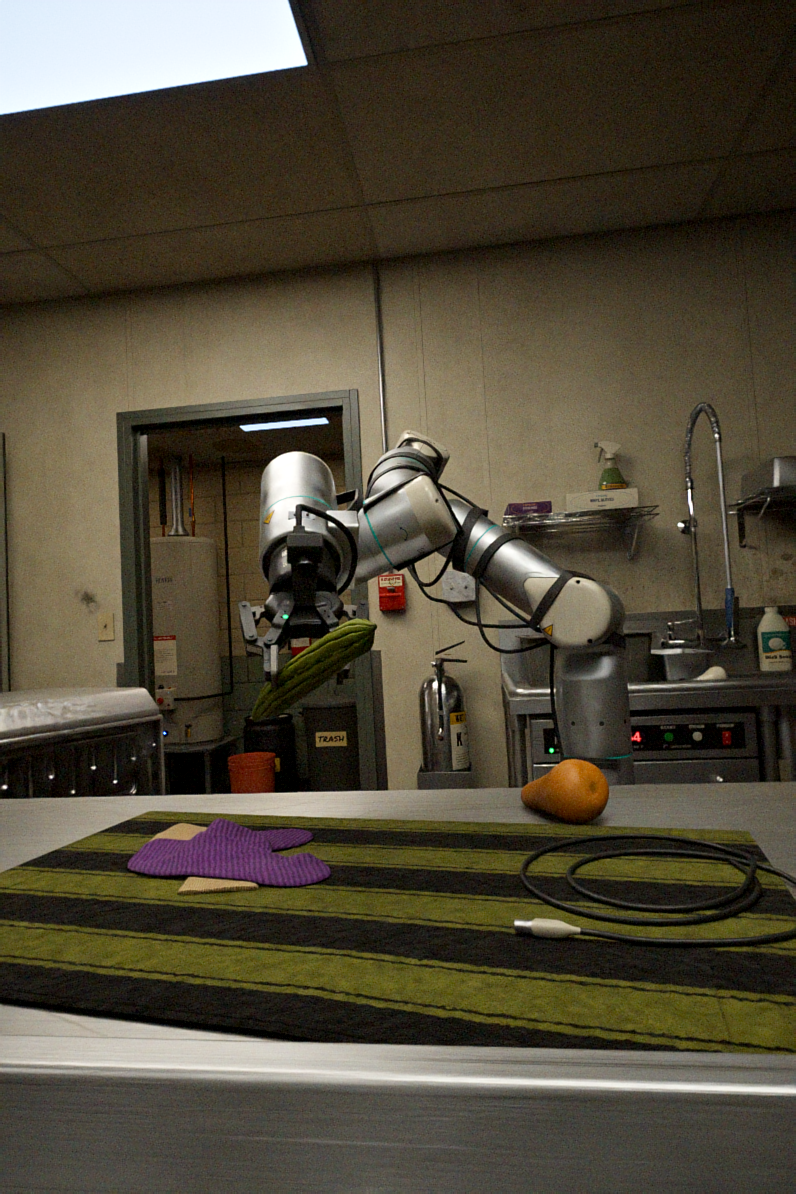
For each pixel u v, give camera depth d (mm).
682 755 1905
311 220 2474
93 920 540
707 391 2585
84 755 2084
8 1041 225
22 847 765
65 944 499
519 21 1703
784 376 2552
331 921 515
